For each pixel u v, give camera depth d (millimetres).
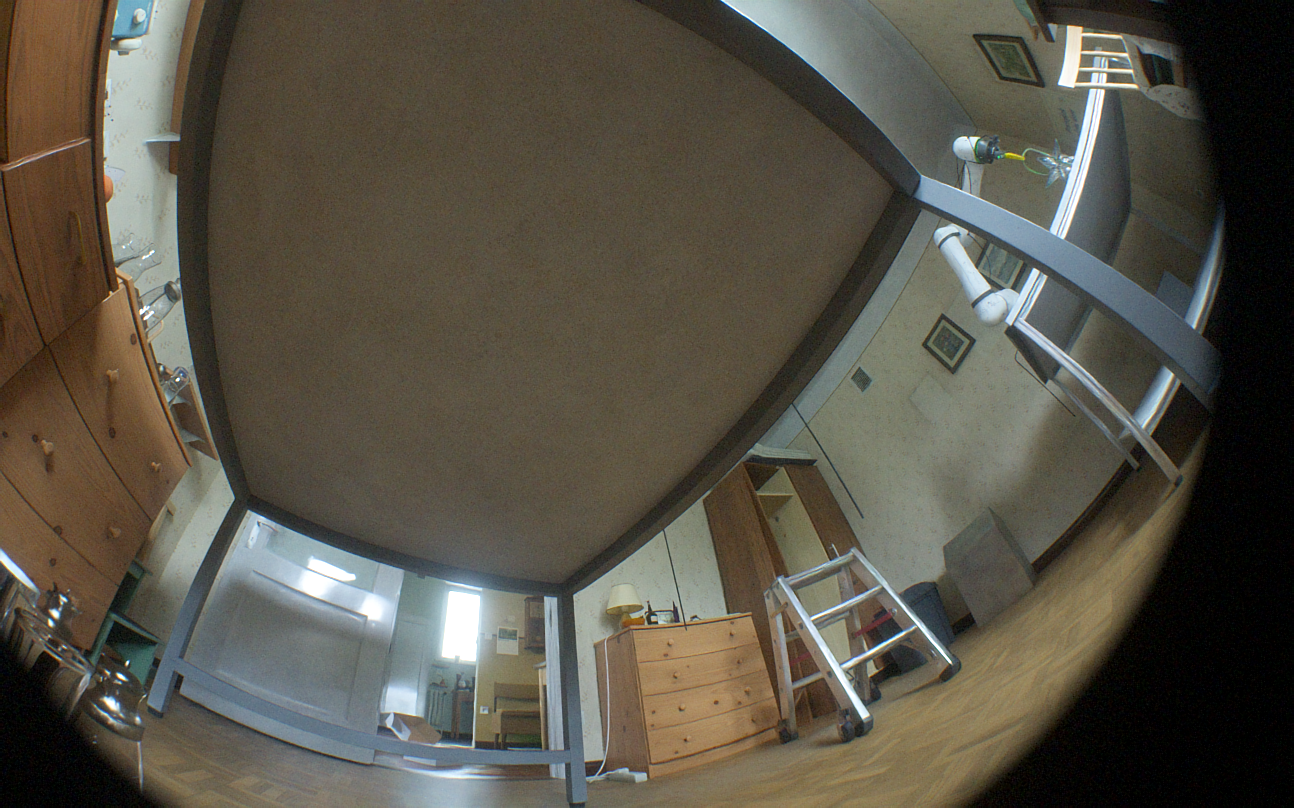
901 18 1428
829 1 1710
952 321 1896
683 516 2592
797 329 692
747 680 1111
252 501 920
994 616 595
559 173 544
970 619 836
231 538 783
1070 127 816
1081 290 190
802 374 685
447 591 4907
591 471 847
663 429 792
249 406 741
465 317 644
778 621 1069
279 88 451
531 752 572
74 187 279
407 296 622
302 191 529
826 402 2933
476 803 412
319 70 449
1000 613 575
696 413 776
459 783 607
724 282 635
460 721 2911
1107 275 148
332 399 725
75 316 323
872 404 2441
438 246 585
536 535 991
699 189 561
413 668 3397
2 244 144
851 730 391
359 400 726
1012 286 1439
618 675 1224
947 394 1799
